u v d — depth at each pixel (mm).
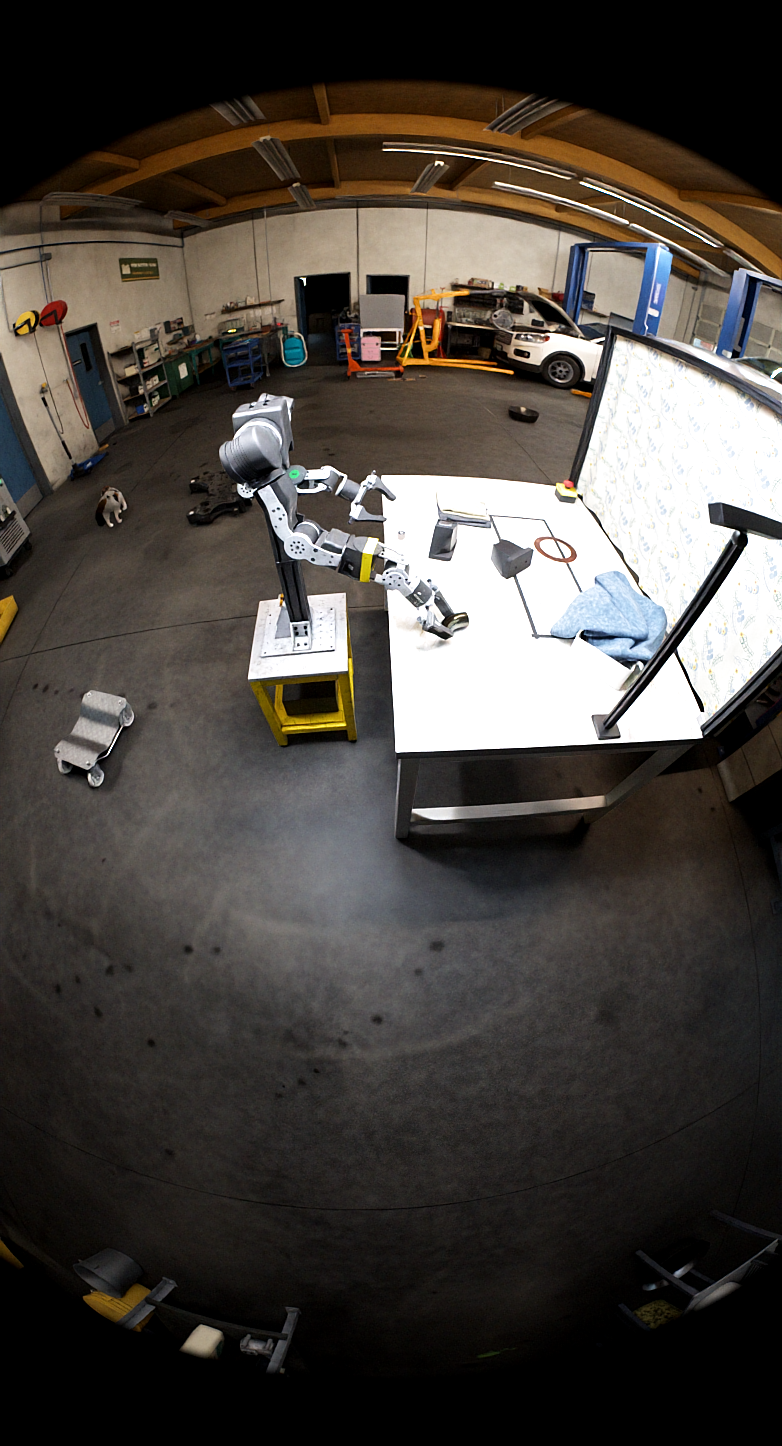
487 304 5842
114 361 3564
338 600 1410
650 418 838
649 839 1451
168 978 1171
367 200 3093
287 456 745
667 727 855
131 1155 731
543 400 4573
